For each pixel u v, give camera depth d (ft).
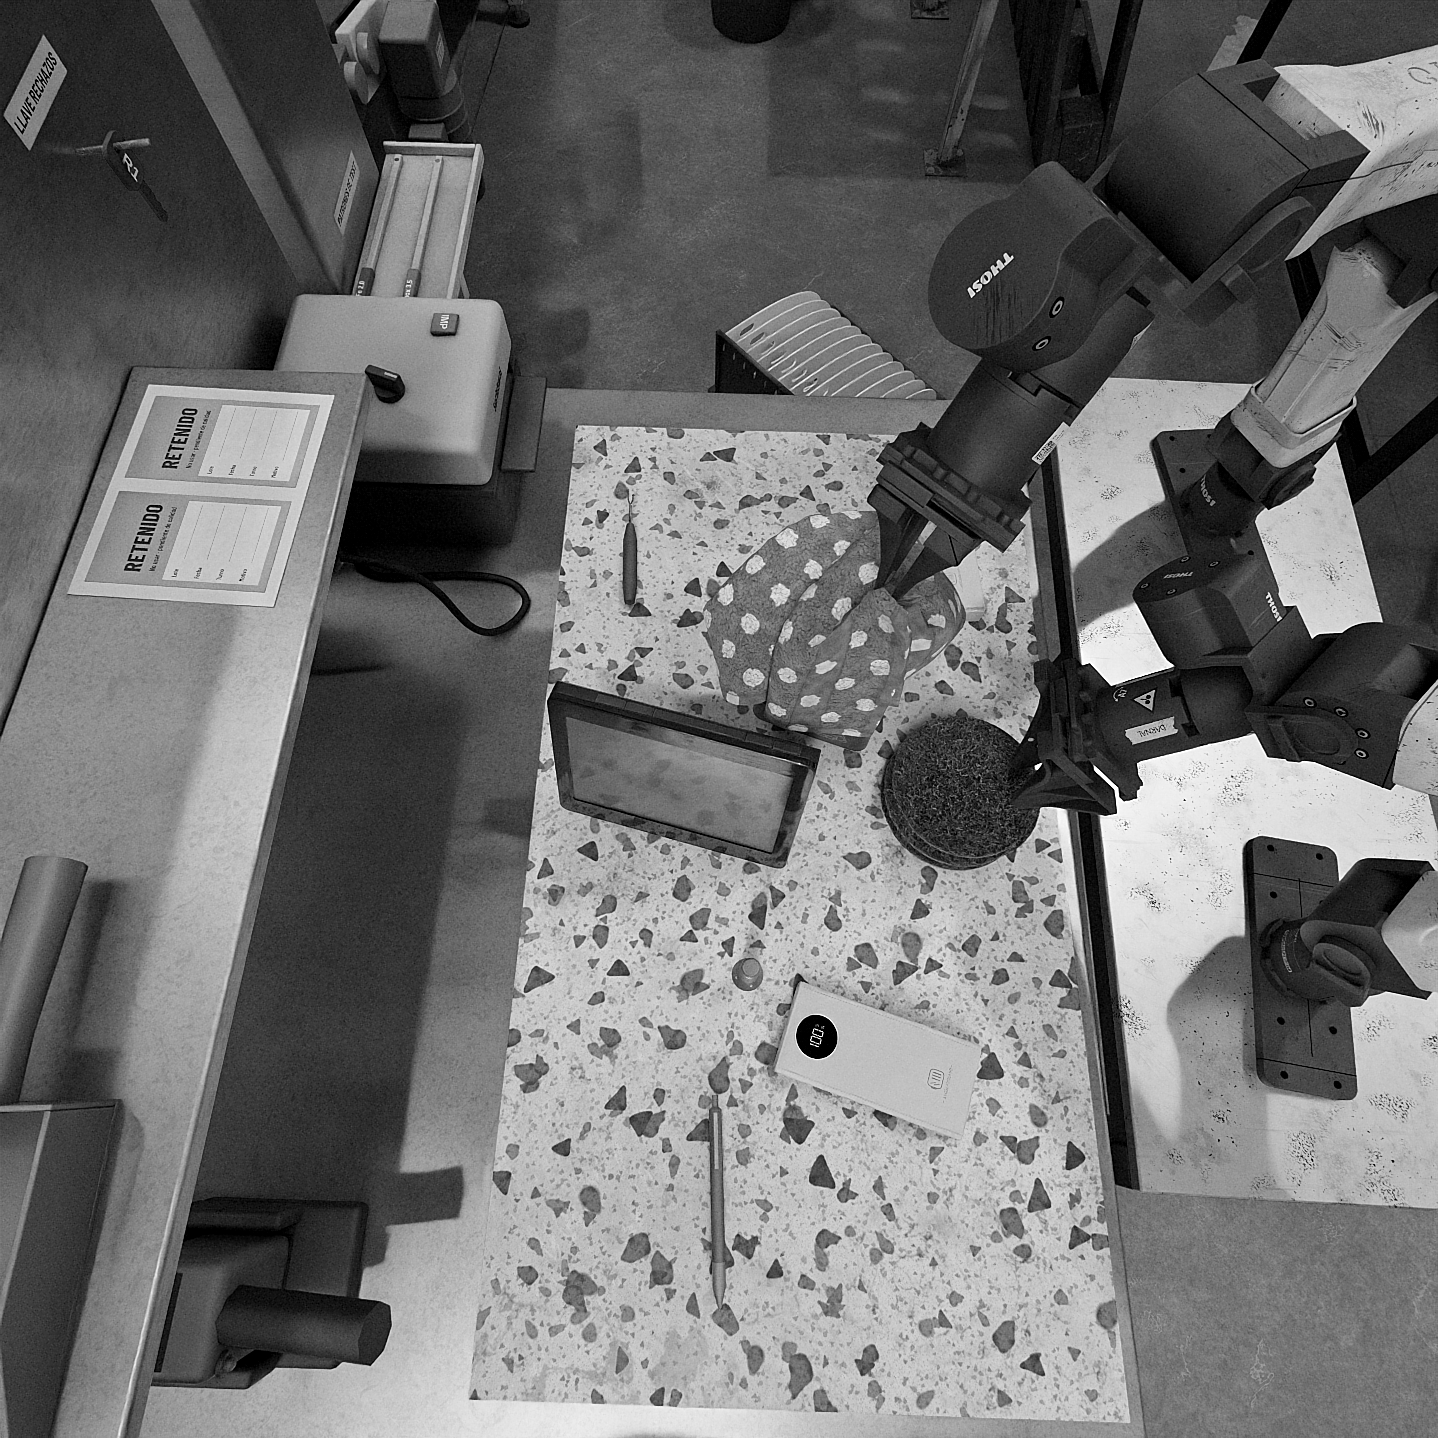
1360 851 2.413
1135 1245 4.491
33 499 1.646
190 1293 1.695
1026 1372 1.969
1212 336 6.792
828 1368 1.969
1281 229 1.170
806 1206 2.089
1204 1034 2.231
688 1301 2.015
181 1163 1.328
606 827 2.431
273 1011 2.246
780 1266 2.042
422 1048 2.216
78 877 1.409
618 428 2.946
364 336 2.452
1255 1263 4.466
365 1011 2.248
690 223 7.201
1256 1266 4.461
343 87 3.575
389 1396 1.946
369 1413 1.934
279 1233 1.998
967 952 2.313
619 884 2.372
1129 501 2.841
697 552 2.767
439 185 3.948
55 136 1.671
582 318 6.805
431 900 2.355
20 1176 1.310
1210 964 2.296
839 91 7.833
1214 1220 4.537
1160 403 2.992
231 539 1.735
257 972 2.282
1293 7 8.344
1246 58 6.879
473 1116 2.159
